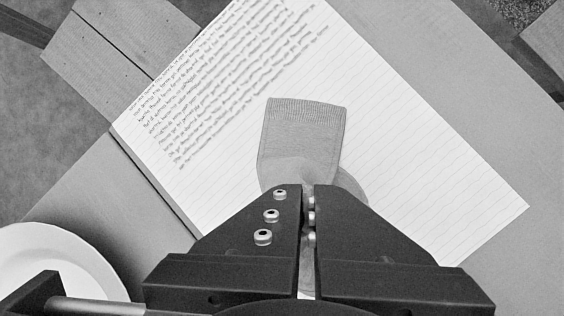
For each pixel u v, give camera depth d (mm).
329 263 64
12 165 1165
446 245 231
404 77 237
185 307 59
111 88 594
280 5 251
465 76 230
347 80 243
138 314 65
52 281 70
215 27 258
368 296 54
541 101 221
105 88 596
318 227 93
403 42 237
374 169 239
